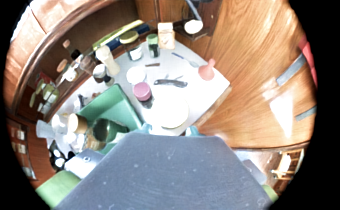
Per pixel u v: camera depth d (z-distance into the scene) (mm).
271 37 88
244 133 349
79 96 323
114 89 258
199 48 349
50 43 139
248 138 328
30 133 138
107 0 182
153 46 341
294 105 72
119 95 290
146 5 394
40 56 128
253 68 189
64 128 233
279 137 136
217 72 337
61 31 149
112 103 296
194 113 281
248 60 193
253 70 193
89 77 379
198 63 361
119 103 311
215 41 262
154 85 318
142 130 92
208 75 309
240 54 208
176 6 275
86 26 368
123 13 460
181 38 396
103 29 464
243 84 255
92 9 175
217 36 242
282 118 124
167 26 357
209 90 308
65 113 304
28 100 193
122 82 351
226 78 318
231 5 128
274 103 152
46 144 229
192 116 278
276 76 122
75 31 338
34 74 235
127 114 293
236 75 266
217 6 155
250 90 236
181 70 352
